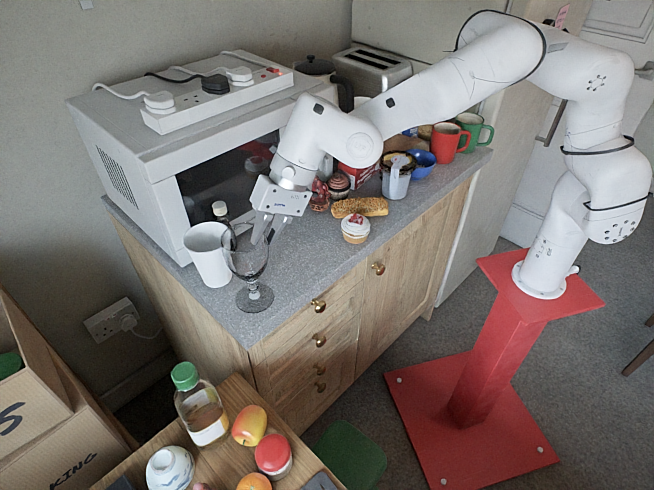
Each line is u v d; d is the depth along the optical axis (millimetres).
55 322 1194
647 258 2165
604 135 682
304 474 711
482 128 1262
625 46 1481
